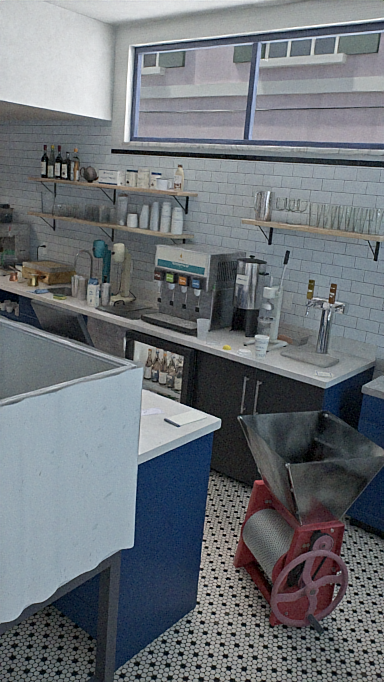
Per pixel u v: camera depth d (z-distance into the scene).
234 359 3.631
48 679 2.258
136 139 4.900
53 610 2.615
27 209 5.896
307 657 2.474
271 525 2.804
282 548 2.652
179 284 4.071
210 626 2.601
